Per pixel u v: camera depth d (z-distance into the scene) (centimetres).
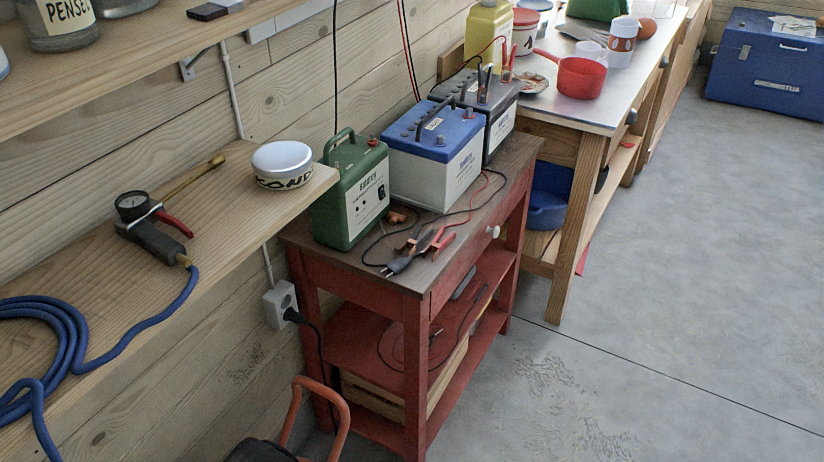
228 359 133.2
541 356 205.9
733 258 245.0
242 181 100.6
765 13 349.5
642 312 221.7
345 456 177.0
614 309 223.1
